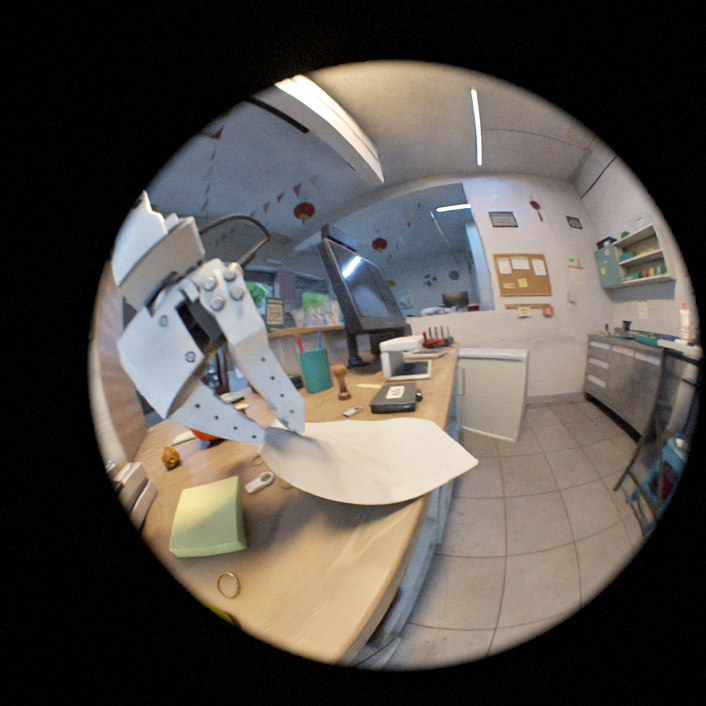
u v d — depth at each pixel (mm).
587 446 715
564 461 732
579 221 776
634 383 455
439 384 318
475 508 698
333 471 81
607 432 679
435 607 181
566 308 1270
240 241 1560
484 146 631
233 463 116
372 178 852
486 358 1259
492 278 1558
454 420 783
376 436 164
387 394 261
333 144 414
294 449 70
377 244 2762
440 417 199
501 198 1176
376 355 881
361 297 456
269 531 56
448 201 1899
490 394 1289
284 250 2456
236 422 51
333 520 76
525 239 1258
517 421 1116
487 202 1270
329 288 2719
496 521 565
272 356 69
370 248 3547
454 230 2879
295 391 80
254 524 57
